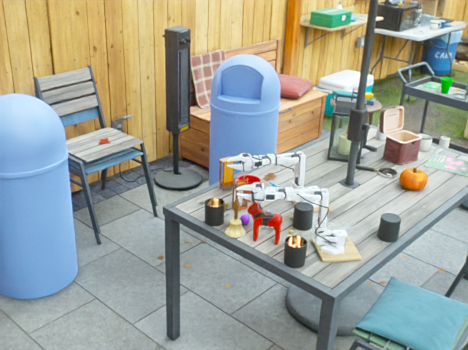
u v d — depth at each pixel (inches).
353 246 89.55
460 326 89.46
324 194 84.03
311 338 113.05
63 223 119.37
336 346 111.27
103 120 153.33
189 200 102.16
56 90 143.20
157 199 162.30
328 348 83.01
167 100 160.95
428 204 104.13
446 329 87.36
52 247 118.49
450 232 151.83
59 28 142.69
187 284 127.29
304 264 85.52
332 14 207.19
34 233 114.86
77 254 136.26
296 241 86.11
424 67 292.20
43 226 115.33
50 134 110.64
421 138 119.97
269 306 121.46
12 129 106.38
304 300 119.92
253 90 145.21
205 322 116.13
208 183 172.54
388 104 246.79
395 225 90.67
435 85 171.84
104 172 162.72
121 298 122.04
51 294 122.40
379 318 89.15
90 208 137.53
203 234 94.29
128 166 175.08
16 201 110.91
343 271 84.24
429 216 100.12
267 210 96.96
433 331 86.45
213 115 149.29
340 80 226.31
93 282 126.69
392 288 96.75
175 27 154.63
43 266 118.74
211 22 182.00
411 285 97.55
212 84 147.58
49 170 111.77
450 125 225.78
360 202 103.90
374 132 135.97
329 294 79.21
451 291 114.43
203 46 182.74
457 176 115.43
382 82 274.60
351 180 109.58
